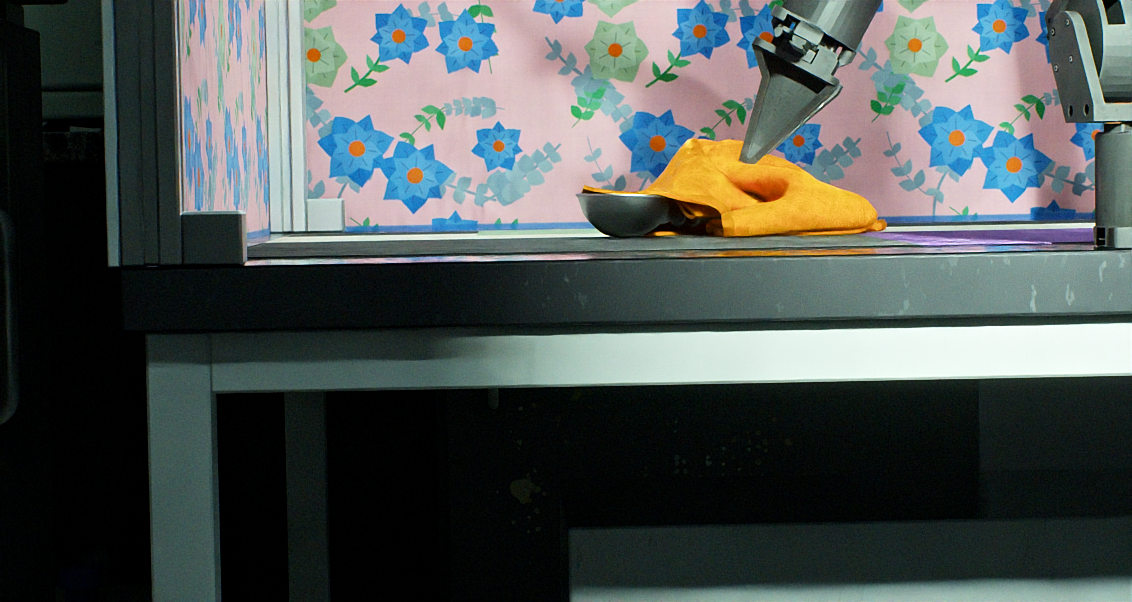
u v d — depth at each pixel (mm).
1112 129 1407
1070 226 1911
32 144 1781
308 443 2242
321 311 1374
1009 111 2284
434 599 3256
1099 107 1395
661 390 2669
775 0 2275
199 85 1746
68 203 3222
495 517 2670
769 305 1380
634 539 1600
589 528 1600
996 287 1382
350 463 3245
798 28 1748
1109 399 3294
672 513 1657
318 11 2267
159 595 1389
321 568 2247
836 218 1774
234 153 1965
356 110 2271
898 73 2280
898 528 1604
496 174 2276
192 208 1693
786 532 1602
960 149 2285
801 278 1379
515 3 2270
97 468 3238
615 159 2278
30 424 1752
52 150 2630
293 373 1386
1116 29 1406
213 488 1393
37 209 1795
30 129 1774
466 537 2671
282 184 2247
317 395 2241
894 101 2281
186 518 1388
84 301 3228
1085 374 1396
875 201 2285
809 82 1819
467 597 2674
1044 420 3293
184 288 1372
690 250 1505
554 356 1388
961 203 2287
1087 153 2287
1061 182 2288
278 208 2244
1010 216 2288
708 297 1379
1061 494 1718
